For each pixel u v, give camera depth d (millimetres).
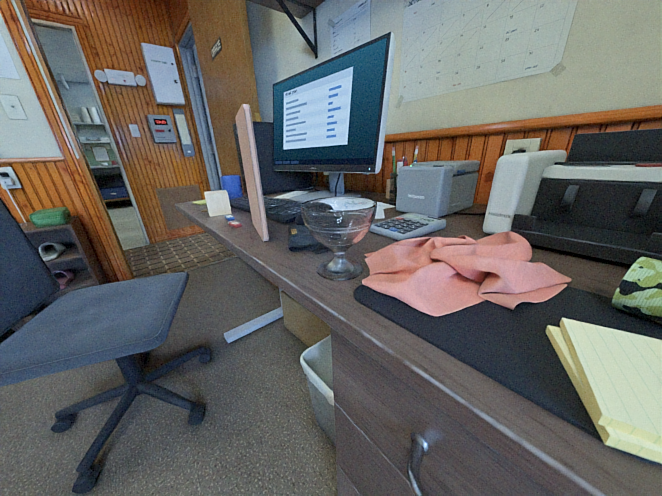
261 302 1600
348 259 398
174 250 2608
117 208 5231
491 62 630
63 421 869
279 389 998
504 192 412
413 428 246
